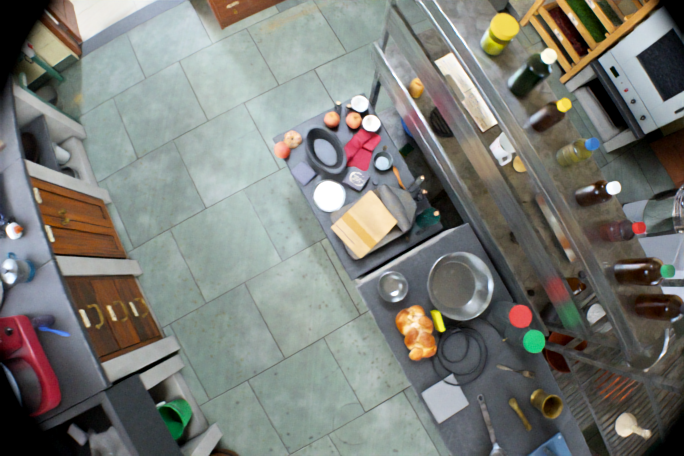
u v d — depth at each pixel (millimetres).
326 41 2385
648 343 858
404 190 1672
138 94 2253
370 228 1629
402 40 1205
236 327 2097
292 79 2332
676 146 2226
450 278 1388
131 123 2223
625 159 2420
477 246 1416
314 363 2097
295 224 2203
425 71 1178
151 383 1634
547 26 2532
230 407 2030
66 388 1233
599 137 2428
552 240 1409
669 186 2422
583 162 914
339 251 1678
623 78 1981
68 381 1237
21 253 1290
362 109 1725
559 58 2366
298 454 2017
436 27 949
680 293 1672
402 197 1666
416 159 2089
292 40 2371
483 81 897
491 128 1458
